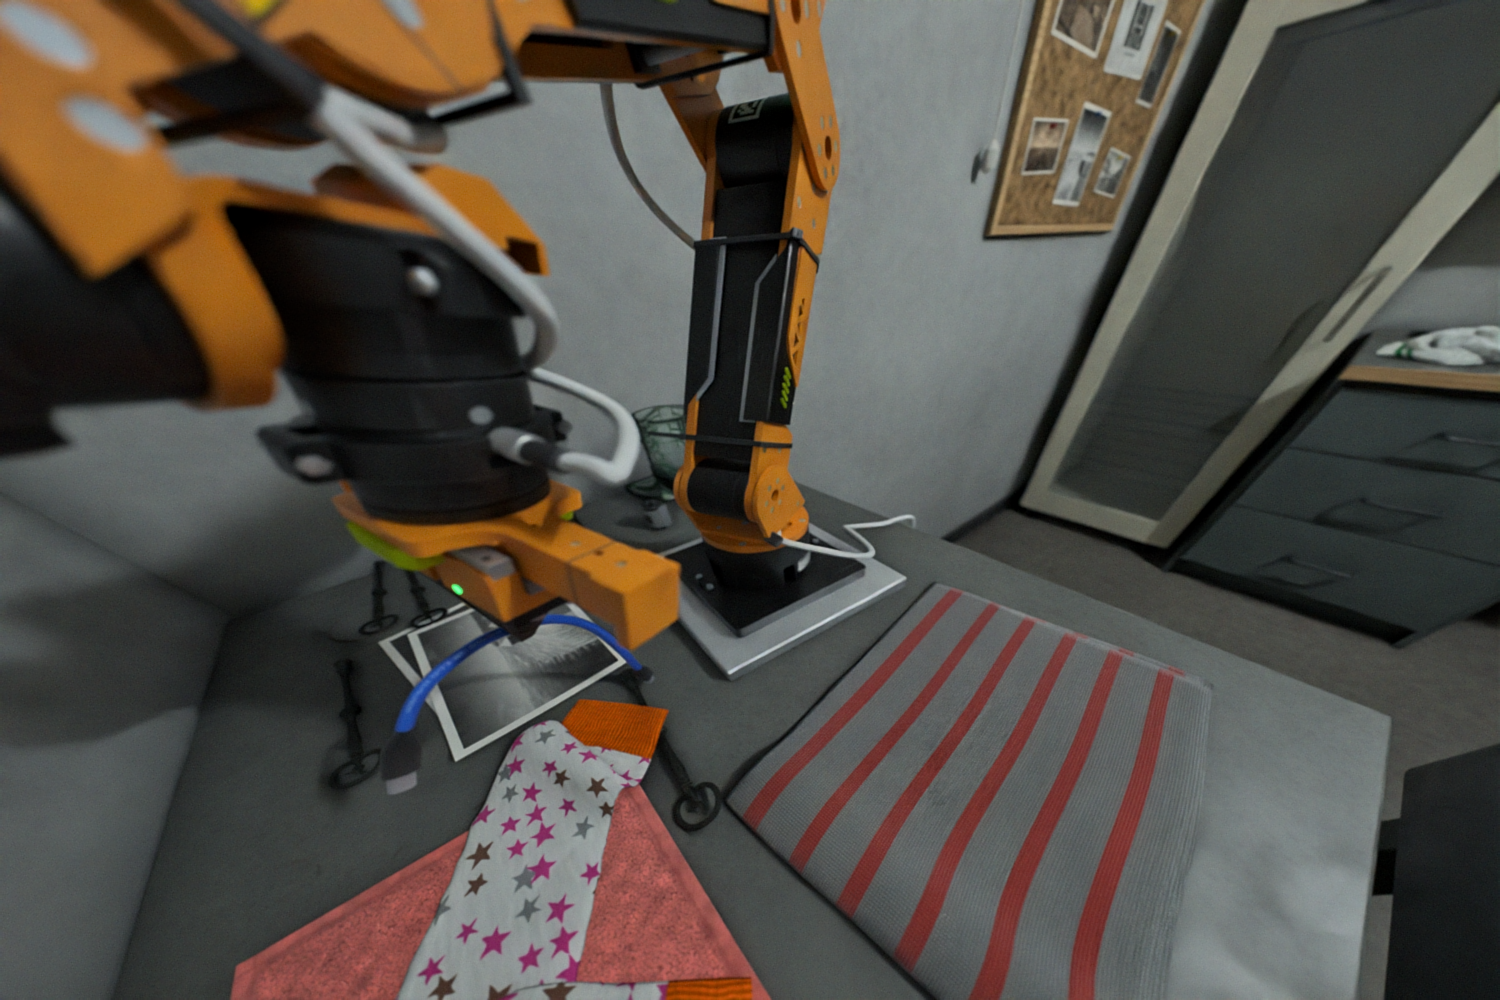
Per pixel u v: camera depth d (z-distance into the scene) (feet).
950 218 2.501
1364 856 0.696
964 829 0.748
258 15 0.216
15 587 0.922
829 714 0.952
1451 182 2.642
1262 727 0.886
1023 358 4.099
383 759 0.568
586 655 1.154
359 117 0.253
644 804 0.820
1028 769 0.828
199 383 0.268
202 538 1.297
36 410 0.223
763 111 0.737
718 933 0.654
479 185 0.348
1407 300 3.945
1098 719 0.902
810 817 0.748
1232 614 4.377
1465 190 2.625
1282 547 4.037
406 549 0.421
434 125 0.353
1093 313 4.551
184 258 0.224
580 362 1.685
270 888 0.749
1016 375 4.208
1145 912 0.639
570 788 0.821
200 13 0.189
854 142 1.890
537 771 0.854
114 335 0.222
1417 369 2.944
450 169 0.328
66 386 0.227
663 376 1.932
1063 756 0.843
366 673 1.159
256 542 1.379
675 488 1.010
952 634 1.128
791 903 0.688
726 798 0.817
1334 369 4.473
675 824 0.797
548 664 1.137
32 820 0.706
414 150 0.309
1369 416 3.229
